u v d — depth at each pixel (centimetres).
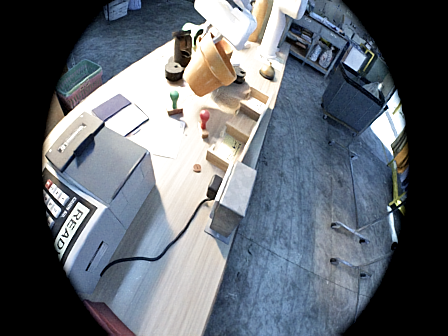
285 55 105.4
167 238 34.6
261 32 106.0
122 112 47.0
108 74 190.5
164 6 358.0
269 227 142.1
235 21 42.3
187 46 62.5
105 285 27.2
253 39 101.0
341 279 132.1
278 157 187.5
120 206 27.3
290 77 304.3
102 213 23.0
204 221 38.4
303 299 117.9
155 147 45.0
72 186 25.1
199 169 44.8
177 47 60.6
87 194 24.8
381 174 229.5
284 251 134.4
